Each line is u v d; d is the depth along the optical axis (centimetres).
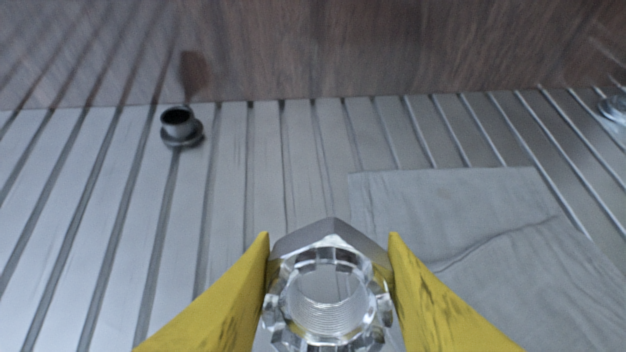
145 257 35.2
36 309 31.7
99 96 48.5
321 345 13.3
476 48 49.2
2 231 36.6
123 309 31.9
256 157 44.5
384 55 48.5
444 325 8.3
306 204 40.1
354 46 47.0
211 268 34.7
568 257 35.9
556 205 40.9
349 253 12.1
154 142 45.6
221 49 45.3
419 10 44.2
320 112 50.6
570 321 32.3
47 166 42.4
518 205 40.6
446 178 42.9
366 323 13.1
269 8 42.0
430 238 37.5
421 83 52.7
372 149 46.1
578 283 34.7
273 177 42.5
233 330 8.9
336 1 42.3
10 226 37.0
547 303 33.3
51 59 43.9
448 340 7.8
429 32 46.6
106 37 42.6
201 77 48.0
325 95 52.5
